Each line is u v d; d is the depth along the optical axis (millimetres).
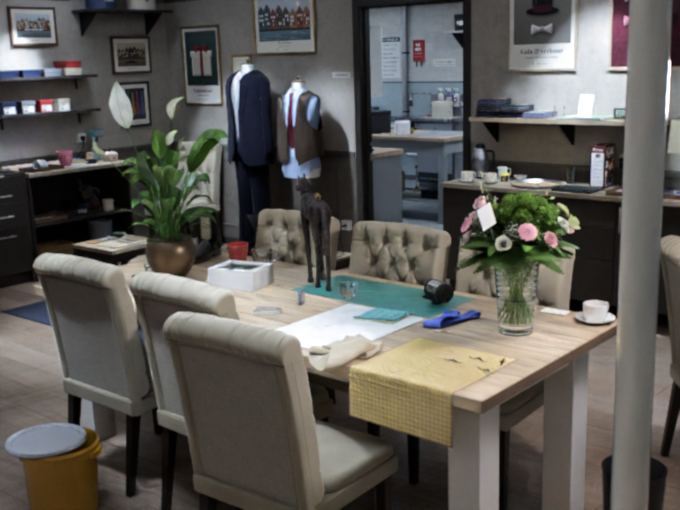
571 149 6290
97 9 7874
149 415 4612
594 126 6149
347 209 7732
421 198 9784
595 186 5982
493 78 6585
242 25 8142
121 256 6364
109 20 8327
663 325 5833
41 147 7953
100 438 4311
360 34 7302
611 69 5977
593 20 6017
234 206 8656
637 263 2384
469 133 6788
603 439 4169
